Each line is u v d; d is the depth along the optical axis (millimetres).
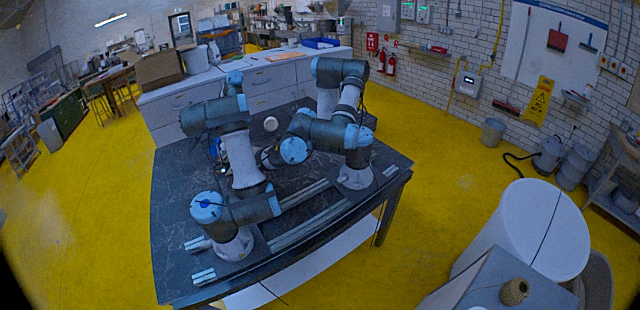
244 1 8815
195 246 463
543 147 1510
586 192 1086
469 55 2355
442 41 2627
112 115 2887
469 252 835
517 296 243
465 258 849
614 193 671
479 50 2209
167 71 1123
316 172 818
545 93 1564
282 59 1510
